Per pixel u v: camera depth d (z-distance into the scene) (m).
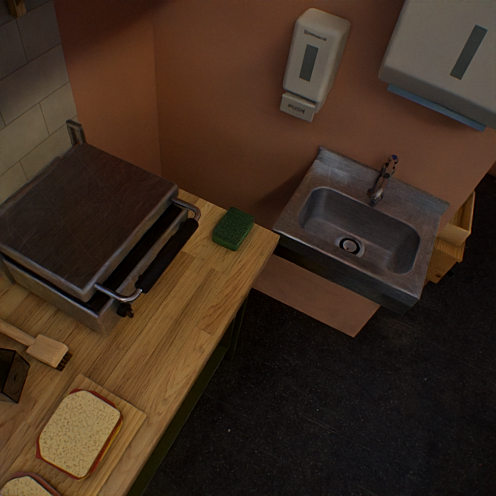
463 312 1.989
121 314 0.742
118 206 0.748
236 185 1.452
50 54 0.814
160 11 1.057
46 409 0.685
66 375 0.725
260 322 1.827
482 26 0.639
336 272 1.031
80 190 0.759
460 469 1.544
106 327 0.733
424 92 0.803
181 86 1.228
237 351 1.735
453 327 1.932
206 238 0.942
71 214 0.725
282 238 1.028
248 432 1.549
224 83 1.149
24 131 0.853
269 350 1.756
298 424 1.589
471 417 1.678
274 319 1.844
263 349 1.755
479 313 1.998
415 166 1.063
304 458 1.516
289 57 0.902
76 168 0.790
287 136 1.190
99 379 0.730
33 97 0.831
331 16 0.848
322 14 0.848
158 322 0.810
